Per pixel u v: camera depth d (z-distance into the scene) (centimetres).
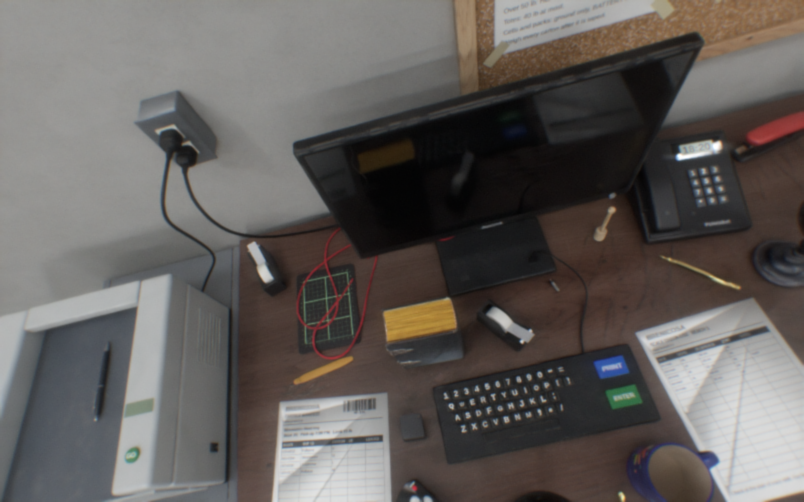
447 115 52.4
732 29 73.9
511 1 61.9
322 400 80.7
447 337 65.6
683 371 71.4
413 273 89.3
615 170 69.8
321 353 85.1
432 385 78.3
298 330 88.0
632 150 65.7
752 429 66.0
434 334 64.3
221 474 78.7
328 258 94.4
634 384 70.9
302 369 84.3
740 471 64.0
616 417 69.2
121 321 80.8
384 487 72.0
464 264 86.8
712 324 73.9
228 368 90.1
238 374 86.4
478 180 65.5
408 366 79.0
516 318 81.0
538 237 86.4
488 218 76.2
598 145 63.0
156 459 64.3
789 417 65.9
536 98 52.4
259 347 88.2
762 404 67.3
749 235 79.7
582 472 67.7
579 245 85.2
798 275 73.1
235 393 88.7
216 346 87.2
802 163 84.2
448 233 78.4
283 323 89.7
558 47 70.6
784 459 63.7
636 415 68.8
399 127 52.8
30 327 79.0
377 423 76.9
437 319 65.6
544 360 76.5
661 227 78.2
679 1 67.1
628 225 85.2
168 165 64.5
